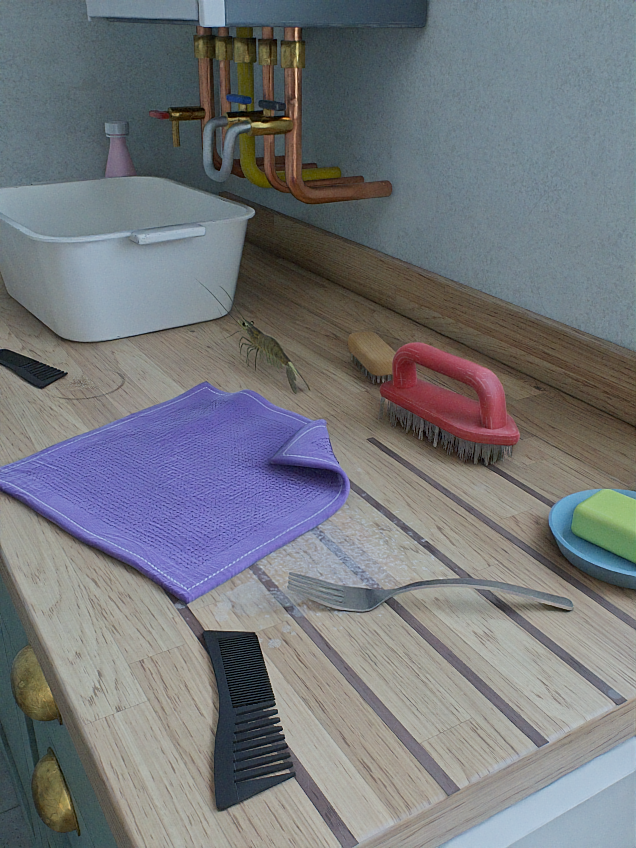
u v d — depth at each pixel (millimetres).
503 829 481
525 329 965
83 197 1297
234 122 1069
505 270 1001
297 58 1007
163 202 1321
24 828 1476
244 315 1162
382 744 481
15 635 875
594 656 550
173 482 739
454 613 588
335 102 1232
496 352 1016
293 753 474
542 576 628
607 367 873
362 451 804
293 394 923
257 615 583
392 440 826
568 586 618
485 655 550
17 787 1345
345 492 715
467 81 988
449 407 811
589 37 829
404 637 565
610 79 819
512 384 956
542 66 887
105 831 625
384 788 454
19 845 1446
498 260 1008
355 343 977
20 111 1391
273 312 1176
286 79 1023
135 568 625
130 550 640
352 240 1272
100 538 655
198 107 1242
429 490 740
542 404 908
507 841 474
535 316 954
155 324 1087
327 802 445
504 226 987
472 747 480
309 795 449
